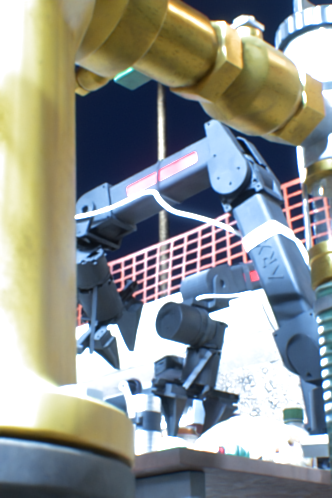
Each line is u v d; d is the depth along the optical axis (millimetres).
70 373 549
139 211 1353
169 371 1554
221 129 1251
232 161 1224
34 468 448
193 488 1042
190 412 1847
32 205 545
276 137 945
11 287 514
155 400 1293
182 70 833
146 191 1306
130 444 531
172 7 807
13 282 516
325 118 956
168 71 831
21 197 539
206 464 1038
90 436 483
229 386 2607
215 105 888
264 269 1164
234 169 1218
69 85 623
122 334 1487
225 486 1182
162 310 1482
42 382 511
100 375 3549
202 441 1325
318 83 947
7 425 446
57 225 563
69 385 545
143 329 3365
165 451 1028
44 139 570
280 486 1189
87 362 3563
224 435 1295
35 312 523
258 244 1179
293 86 900
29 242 534
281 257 1153
